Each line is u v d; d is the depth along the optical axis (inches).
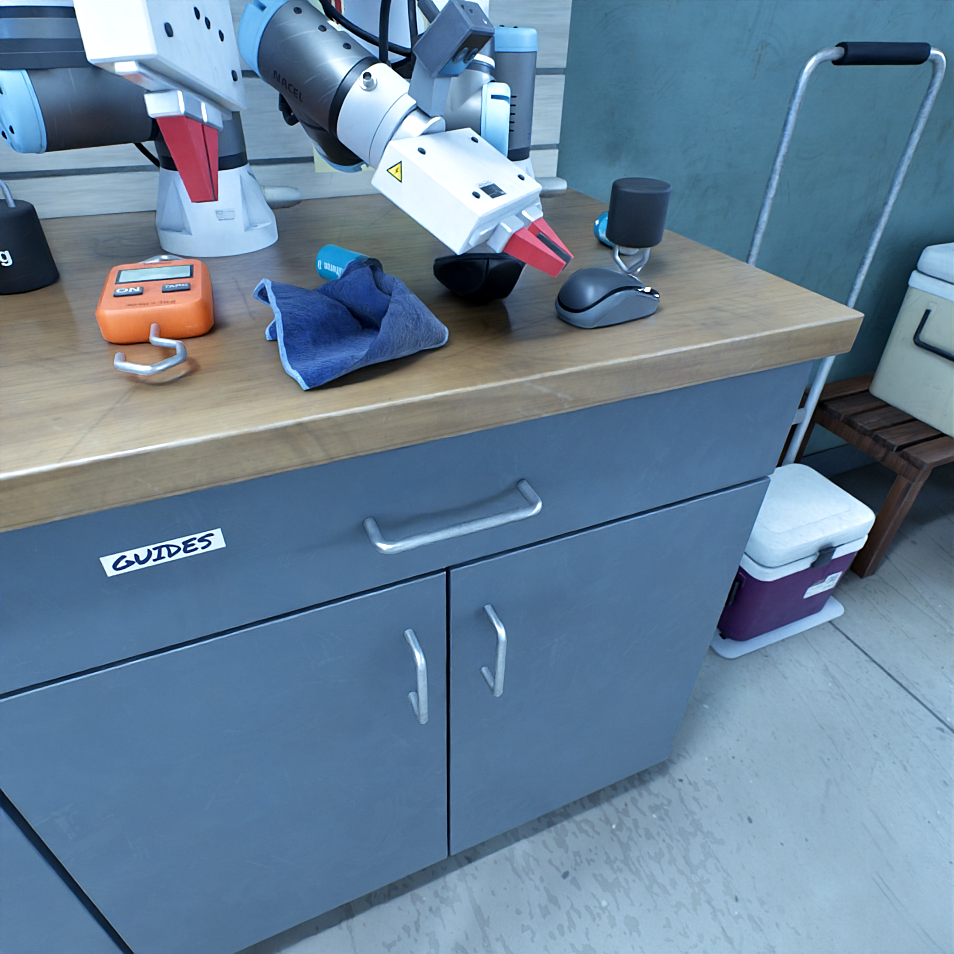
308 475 18.57
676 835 42.31
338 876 32.96
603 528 25.57
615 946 37.20
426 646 25.24
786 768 46.24
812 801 44.34
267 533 19.13
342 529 20.20
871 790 45.06
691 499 27.12
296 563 20.23
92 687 19.72
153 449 15.37
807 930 38.06
